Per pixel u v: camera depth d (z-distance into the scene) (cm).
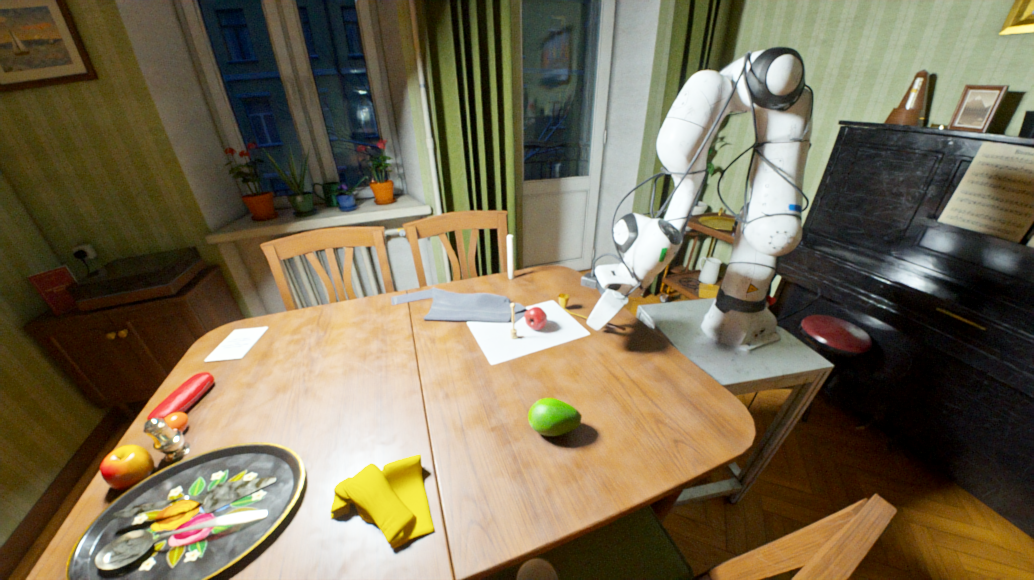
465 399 69.5
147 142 129.0
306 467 55.7
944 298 93.1
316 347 86.4
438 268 209.9
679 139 64.2
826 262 125.8
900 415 125.2
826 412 150.8
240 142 170.1
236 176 157.2
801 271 136.0
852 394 142.8
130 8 109.9
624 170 236.3
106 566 39.2
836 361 147.6
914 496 111.3
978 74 101.3
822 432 141.1
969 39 100.7
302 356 83.1
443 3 129.0
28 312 117.3
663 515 80.1
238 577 40.6
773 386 79.2
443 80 147.5
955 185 97.2
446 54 140.4
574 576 62.8
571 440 60.0
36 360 117.4
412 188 202.4
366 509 46.5
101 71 111.5
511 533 46.3
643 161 222.5
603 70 218.0
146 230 144.4
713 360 82.4
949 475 110.3
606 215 268.0
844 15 136.8
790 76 52.2
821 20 146.4
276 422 64.4
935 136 99.2
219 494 50.3
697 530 109.5
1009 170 82.7
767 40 173.8
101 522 44.4
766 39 174.1
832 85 150.5
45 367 120.7
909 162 108.2
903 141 108.3
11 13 92.4
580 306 101.9
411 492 51.2
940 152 98.8
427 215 190.8
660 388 70.7
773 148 64.4
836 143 129.6
